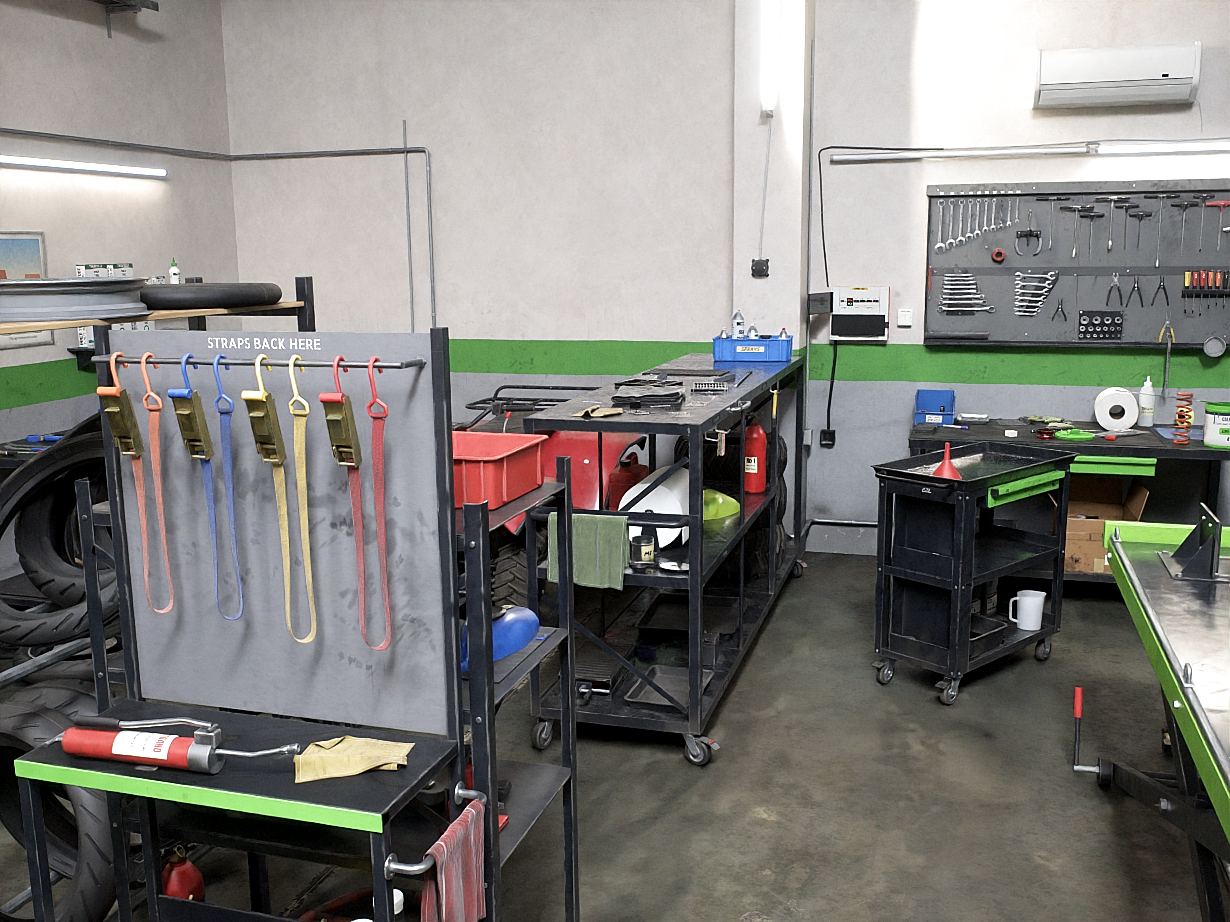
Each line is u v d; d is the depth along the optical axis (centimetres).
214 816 246.2
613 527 384.2
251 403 202.2
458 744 212.3
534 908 316.6
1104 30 590.9
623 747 418.7
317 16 717.5
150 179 680.1
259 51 733.5
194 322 364.5
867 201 640.5
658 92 663.8
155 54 679.3
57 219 611.7
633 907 316.5
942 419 609.0
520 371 719.8
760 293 625.3
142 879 272.4
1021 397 635.0
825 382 665.2
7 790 304.6
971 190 618.7
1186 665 249.1
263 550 218.9
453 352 730.9
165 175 685.7
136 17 662.4
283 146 740.4
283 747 195.1
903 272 641.6
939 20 613.1
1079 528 560.0
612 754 413.0
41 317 262.2
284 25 725.2
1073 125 603.1
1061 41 597.7
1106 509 593.0
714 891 323.9
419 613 211.2
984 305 630.1
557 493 256.0
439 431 202.0
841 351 659.4
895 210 637.0
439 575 208.6
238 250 763.7
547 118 685.8
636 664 460.3
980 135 617.3
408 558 209.9
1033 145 609.6
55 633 272.2
